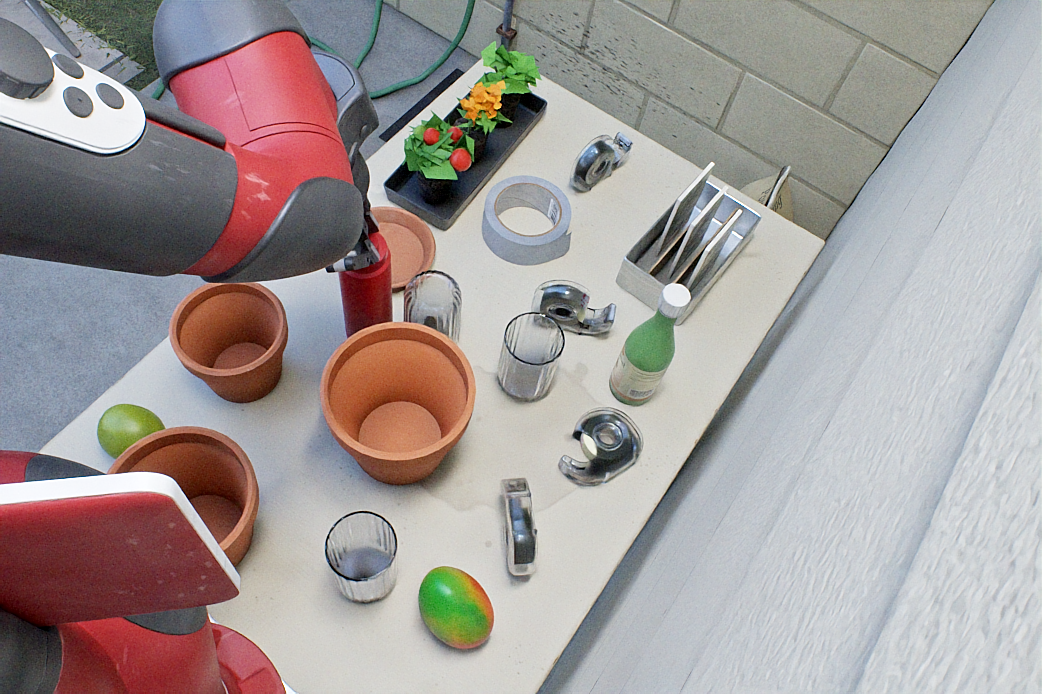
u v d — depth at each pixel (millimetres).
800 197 2054
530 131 1180
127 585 370
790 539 284
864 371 348
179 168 375
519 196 1092
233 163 404
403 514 890
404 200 1062
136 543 328
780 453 448
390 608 841
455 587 773
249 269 445
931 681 126
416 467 834
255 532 862
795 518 296
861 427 293
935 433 219
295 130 481
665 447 964
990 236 300
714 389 1009
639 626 560
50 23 2066
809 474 320
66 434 889
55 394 1746
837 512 254
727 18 1827
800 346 733
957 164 528
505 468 928
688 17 1882
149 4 2332
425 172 1007
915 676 131
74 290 1869
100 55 2220
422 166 1008
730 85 1943
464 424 805
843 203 1992
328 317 996
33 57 316
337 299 1009
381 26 2395
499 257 1065
